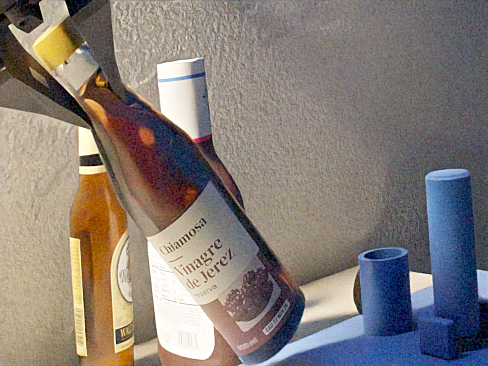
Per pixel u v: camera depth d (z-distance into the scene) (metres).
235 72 0.977
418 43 1.201
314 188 1.053
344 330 0.686
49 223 0.817
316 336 0.678
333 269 1.069
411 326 0.676
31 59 0.508
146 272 0.887
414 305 0.732
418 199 1.186
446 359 0.604
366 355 0.627
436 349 0.608
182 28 0.931
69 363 0.824
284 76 1.028
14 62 0.481
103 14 0.477
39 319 0.806
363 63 1.123
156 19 0.908
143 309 0.882
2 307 0.782
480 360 0.596
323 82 1.072
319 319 0.885
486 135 1.300
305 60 1.052
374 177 1.127
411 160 1.179
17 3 0.452
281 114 1.022
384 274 0.662
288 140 1.028
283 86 1.026
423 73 1.205
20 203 0.798
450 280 0.614
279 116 1.020
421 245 1.186
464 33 1.274
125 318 0.757
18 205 0.797
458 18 1.266
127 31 0.884
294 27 1.042
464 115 1.265
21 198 0.799
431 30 1.221
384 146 1.143
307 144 1.048
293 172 1.031
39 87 0.489
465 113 1.267
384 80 1.149
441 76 1.232
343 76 1.096
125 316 0.757
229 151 0.967
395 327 0.664
